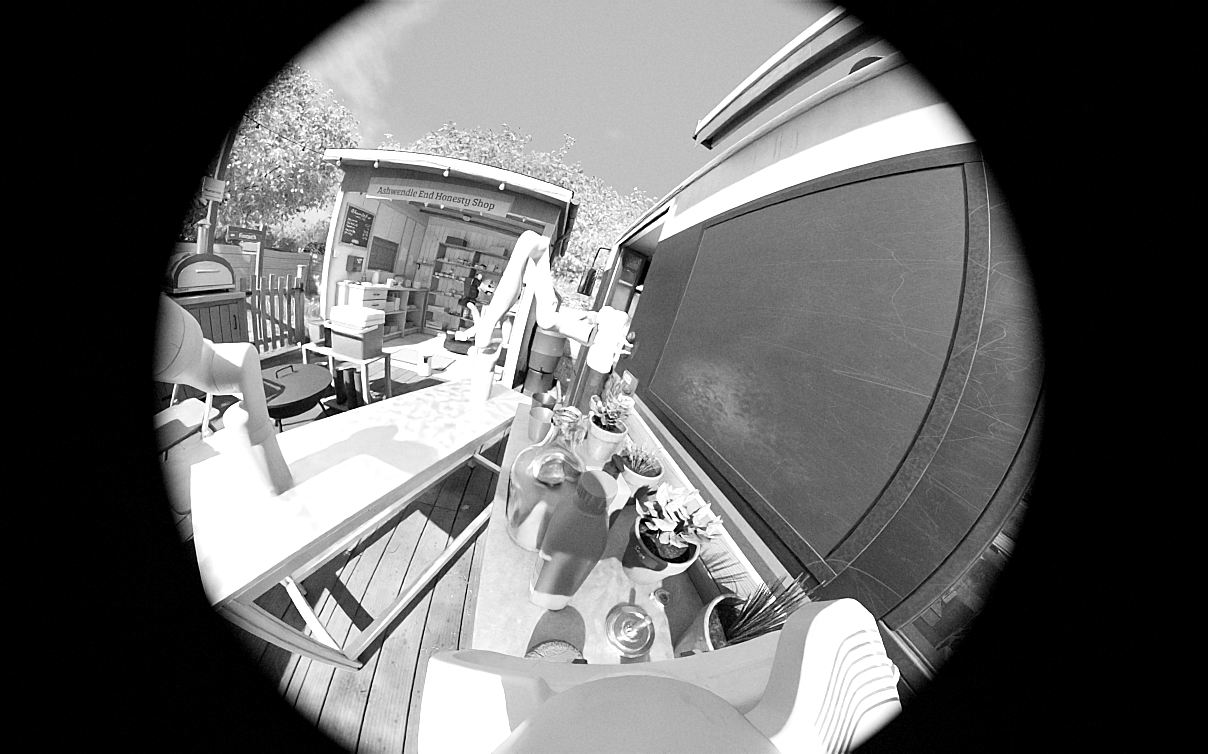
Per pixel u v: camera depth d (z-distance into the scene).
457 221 3.287
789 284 0.360
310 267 3.944
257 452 0.136
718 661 0.053
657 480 0.465
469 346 3.301
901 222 0.128
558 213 1.983
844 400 0.237
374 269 2.324
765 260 0.425
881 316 0.185
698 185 0.755
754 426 0.400
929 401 0.114
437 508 0.946
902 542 0.099
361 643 0.211
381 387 1.664
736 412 0.455
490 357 0.871
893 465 0.145
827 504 0.219
